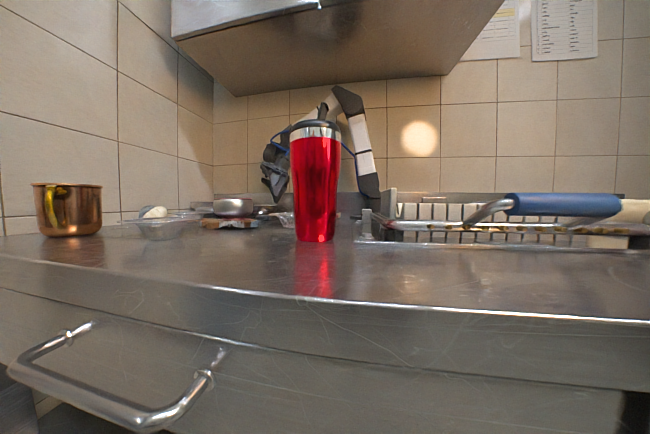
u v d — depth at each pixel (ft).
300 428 0.425
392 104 2.372
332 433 0.409
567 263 0.549
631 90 1.835
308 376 0.411
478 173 2.224
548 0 1.927
